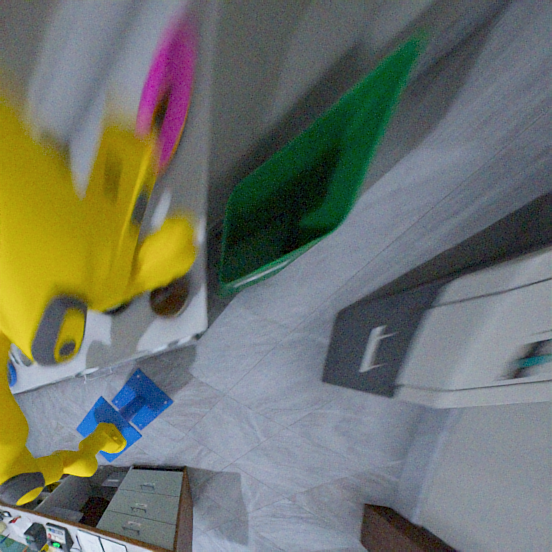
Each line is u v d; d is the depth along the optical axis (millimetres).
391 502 1212
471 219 828
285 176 739
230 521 1748
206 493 1733
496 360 582
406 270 888
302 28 541
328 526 1403
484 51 766
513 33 754
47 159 142
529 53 755
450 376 614
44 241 150
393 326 734
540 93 762
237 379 1239
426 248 863
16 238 140
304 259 953
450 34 730
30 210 137
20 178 130
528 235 808
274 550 1675
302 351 1066
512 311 553
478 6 710
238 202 760
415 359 678
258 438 1336
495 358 581
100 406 987
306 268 960
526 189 798
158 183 443
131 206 194
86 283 205
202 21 378
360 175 628
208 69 384
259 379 1190
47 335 205
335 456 1207
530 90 764
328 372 1020
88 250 180
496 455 873
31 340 210
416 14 651
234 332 1147
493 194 809
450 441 966
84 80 435
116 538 1149
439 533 1076
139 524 1223
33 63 418
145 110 399
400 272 892
